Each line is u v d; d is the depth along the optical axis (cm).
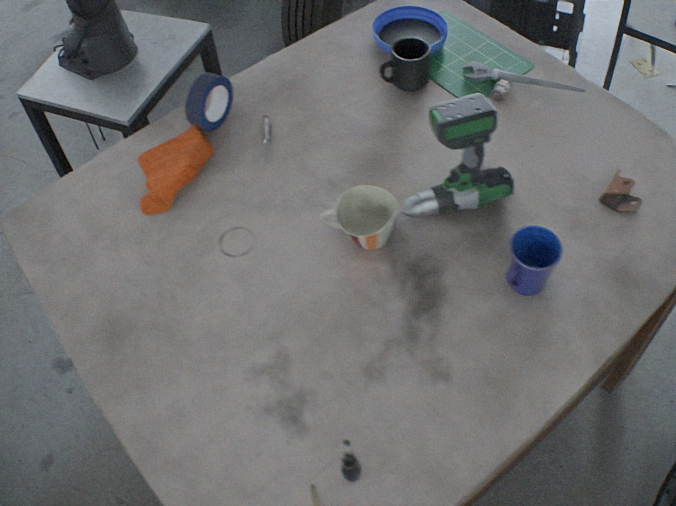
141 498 173.5
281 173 132.7
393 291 114.7
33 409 191.4
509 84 143.9
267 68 152.7
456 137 108.2
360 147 135.3
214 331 112.5
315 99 145.0
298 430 101.0
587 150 130.8
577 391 100.8
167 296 117.4
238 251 122.1
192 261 121.6
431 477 94.9
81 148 258.0
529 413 99.4
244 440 100.6
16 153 260.4
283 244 122.3
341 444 99.2
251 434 101.1
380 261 118.5
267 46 286.5
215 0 312.8
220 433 101.5
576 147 131.4
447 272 116.1
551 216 121.5
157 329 113.5
